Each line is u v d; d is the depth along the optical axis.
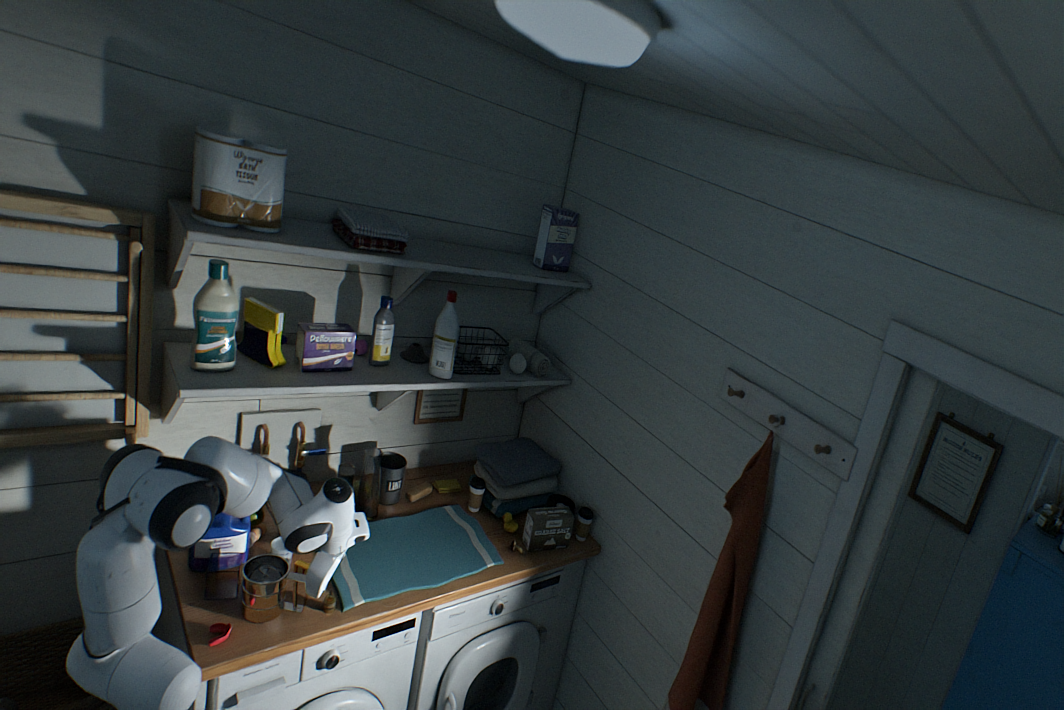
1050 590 2.092
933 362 1.601
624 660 2.470
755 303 2.013
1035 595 2.123
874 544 1.769
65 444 1.745
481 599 2.183
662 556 2.316
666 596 2.306
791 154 1.912
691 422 2.209
